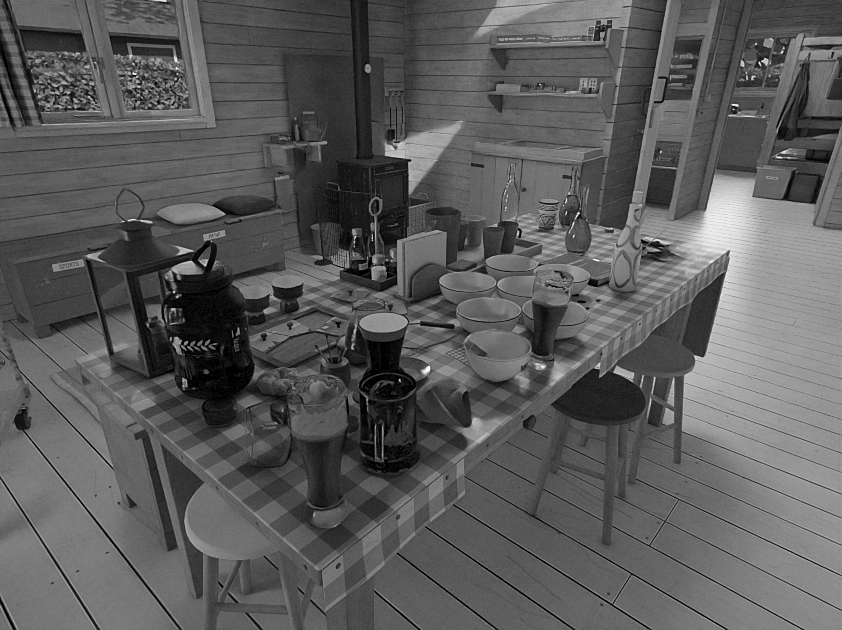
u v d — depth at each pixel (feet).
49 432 7.234
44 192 10.249
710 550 5.529
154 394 3.539
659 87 11.873
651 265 6.009
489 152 13.513
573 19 12.439
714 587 5.139
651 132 12.283
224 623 4.760
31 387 8.244
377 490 2.737
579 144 13.197
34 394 8.069
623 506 6.057
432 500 2.850
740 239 15.892
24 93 9.315
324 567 2.325
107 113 10.748
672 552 5.495
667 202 19.997
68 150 10.349
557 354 4.082
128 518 5.858
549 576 5.211
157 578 5.176
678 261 6.142
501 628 4.726
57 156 10.248
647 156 12.577
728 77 17.631
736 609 4.940
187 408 3.394
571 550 5.493
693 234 16.379
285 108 13.468
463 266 5.517
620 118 12.722
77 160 10.497
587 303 4.991
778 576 5.270
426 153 16.422
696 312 7.078
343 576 2.436
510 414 3.356
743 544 5.609
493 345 3.888
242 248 12.150
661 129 19.404
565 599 4.991
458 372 3.822
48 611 4.883
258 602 4.940
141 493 5.453
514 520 5.845
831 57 19.271
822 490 6.357
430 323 4.348
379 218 14.270
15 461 6.709
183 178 12.065
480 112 14.754
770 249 14.996
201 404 3.435
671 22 11.391
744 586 5.158
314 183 14.596
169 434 3.152
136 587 5.091
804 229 16.920
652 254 6.246
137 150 11.223
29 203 10.127
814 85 19.801
